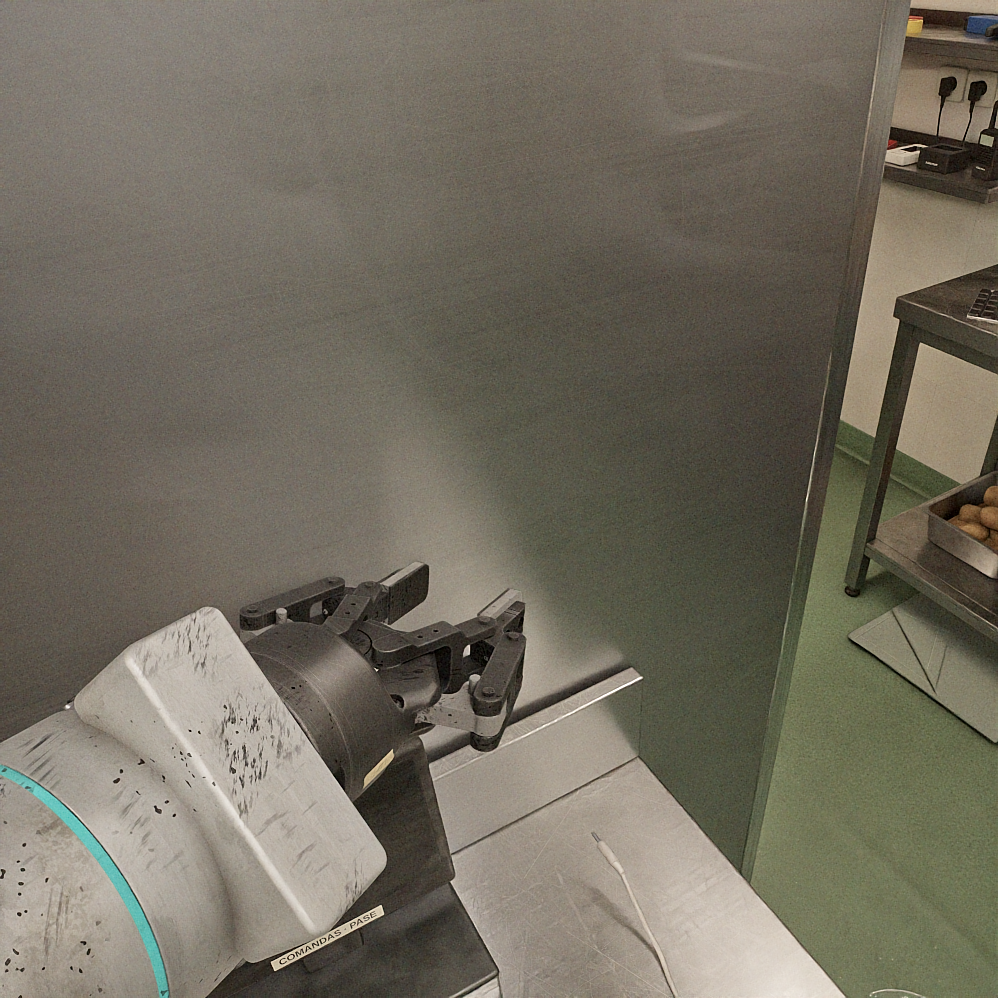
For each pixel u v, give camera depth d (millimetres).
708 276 659
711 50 564
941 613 2273
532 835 830
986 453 2432
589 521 725
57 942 193
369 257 517
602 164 565
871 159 683
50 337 450
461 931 684
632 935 741
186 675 236
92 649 552
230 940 238
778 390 765
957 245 2364
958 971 1526
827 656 2197
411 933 685
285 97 451
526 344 606
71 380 466
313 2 435
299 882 227
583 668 821
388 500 612
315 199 485
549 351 618
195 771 226
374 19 453
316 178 479
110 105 413
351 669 318
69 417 475
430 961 665
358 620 383
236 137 448
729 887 772
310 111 460
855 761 1925
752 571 884
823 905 1652
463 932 683
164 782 233
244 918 234
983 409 2460
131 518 522
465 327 574
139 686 227
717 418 743
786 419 791
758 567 885
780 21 579
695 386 710
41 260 431
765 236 668
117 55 404
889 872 1698
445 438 610
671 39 545
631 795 860
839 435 3002
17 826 205
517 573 713
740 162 621
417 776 631
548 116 530
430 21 468
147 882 215
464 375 592
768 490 830
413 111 488
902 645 2190
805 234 688
